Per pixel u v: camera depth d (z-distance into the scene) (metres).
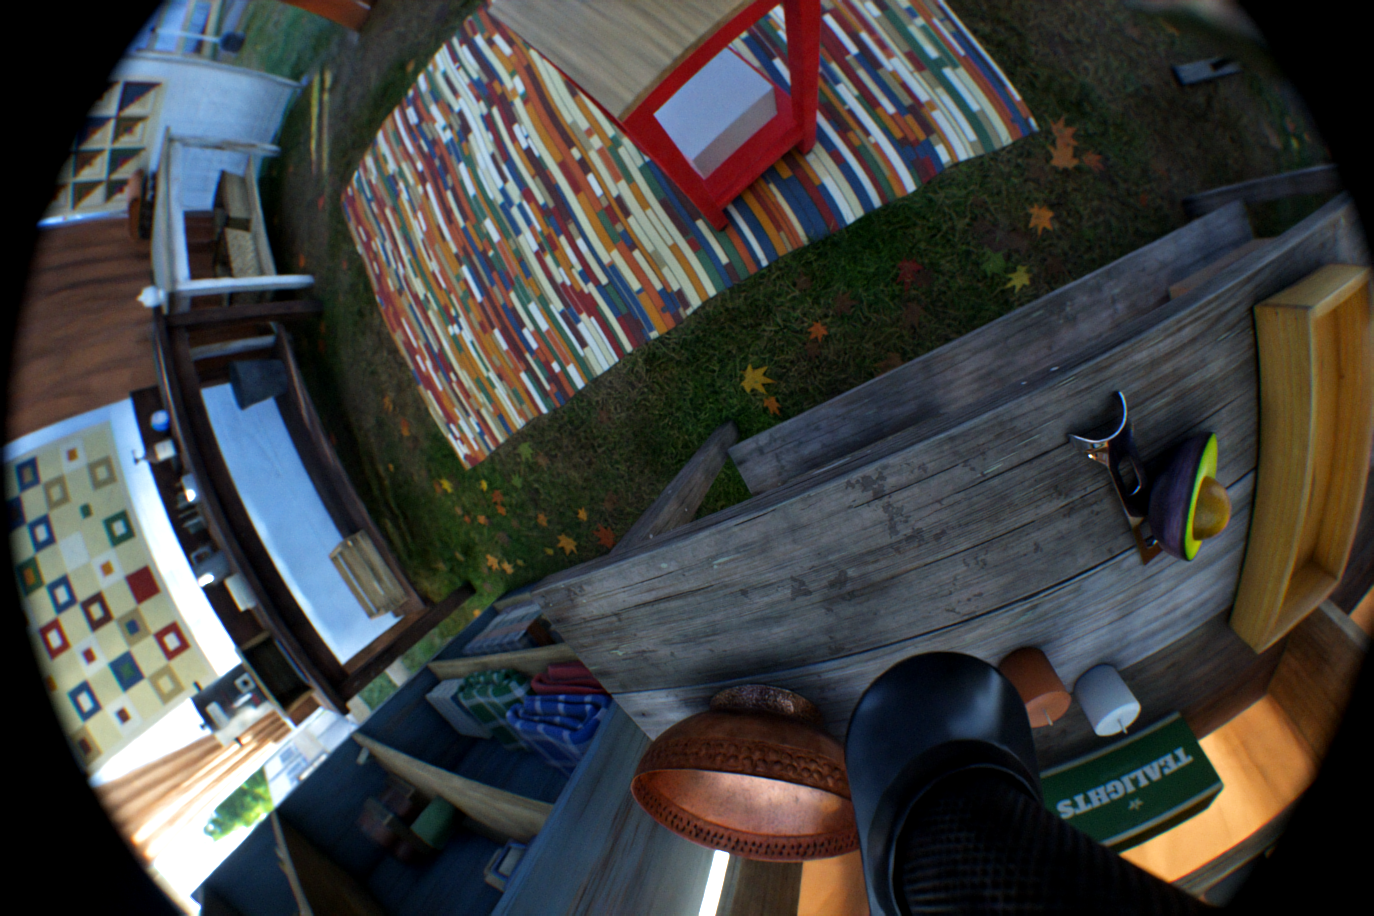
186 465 0.785
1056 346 0.555
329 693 0.859
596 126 0.829
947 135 0.637
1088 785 0.206
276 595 0.863
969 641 0.232
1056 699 0.175
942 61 0.570
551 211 0.939
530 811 0.347
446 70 0.847
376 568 1.352
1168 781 0.143
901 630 0.243
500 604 1.396
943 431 0.198
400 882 0.494
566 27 0.301
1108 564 0.185
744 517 0.248
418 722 0.938
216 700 0.588
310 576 1.393
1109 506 0.175
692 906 0.369
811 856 0.228
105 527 0.485
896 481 0.212
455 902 0.442
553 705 0.628
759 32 0.652
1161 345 0.138
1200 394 0.134
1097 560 0.187
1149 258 0.433
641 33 0.291
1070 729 0.232
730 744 0.208
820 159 0.737
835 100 0.678
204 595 0.829
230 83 0.640
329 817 0.538
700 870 0.425
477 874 0.519
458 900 0.447
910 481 0.210
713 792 0.297
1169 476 0.135
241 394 1.122
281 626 0.818
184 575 0.815
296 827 0.443
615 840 0.359
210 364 1.124
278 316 1.149
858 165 0.720
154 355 0.642
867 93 0.652
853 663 0.264
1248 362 0.112
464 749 1.015
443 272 1.098
